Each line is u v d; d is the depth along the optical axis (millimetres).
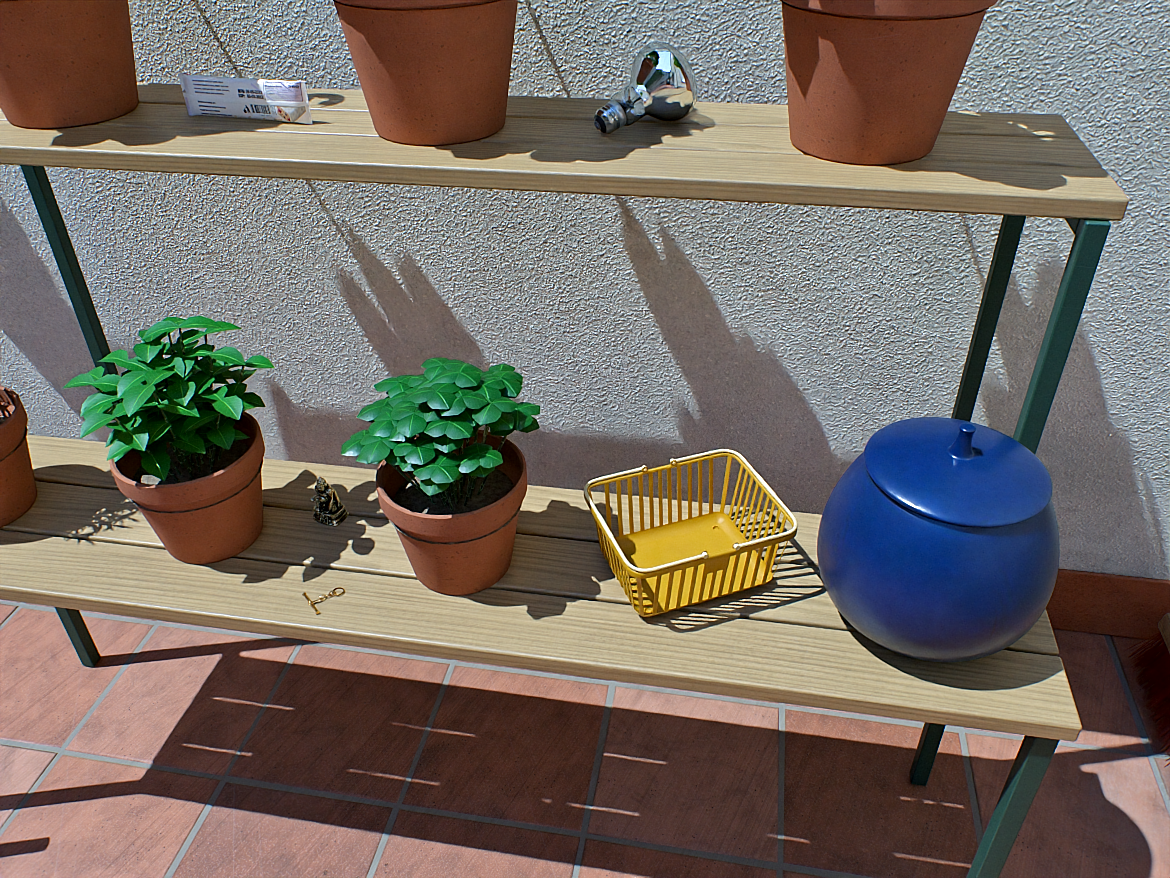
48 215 1241
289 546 955
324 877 1136
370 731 1311
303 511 1001
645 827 1183
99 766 1271
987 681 798
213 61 1171
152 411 847
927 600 736
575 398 1368
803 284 1201
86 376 849
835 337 1236
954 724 782
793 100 851
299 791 1236
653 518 946
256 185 1260
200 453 921
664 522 977
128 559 942
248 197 1273
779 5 1019
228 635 1465
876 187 794
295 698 1360
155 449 867
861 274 1179
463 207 1224
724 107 994
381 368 1400
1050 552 744
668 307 1255
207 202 1289
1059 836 1165
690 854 1155
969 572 721
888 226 1138
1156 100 1006
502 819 1198
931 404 1268
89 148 912
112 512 1004
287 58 1151
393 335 1361
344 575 918
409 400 824
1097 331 1167
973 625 738
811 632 847
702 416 1346
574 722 1319
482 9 831
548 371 1349
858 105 801
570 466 1443
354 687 1375
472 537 835
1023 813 840
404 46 833
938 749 1273
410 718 1328
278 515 996
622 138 913
